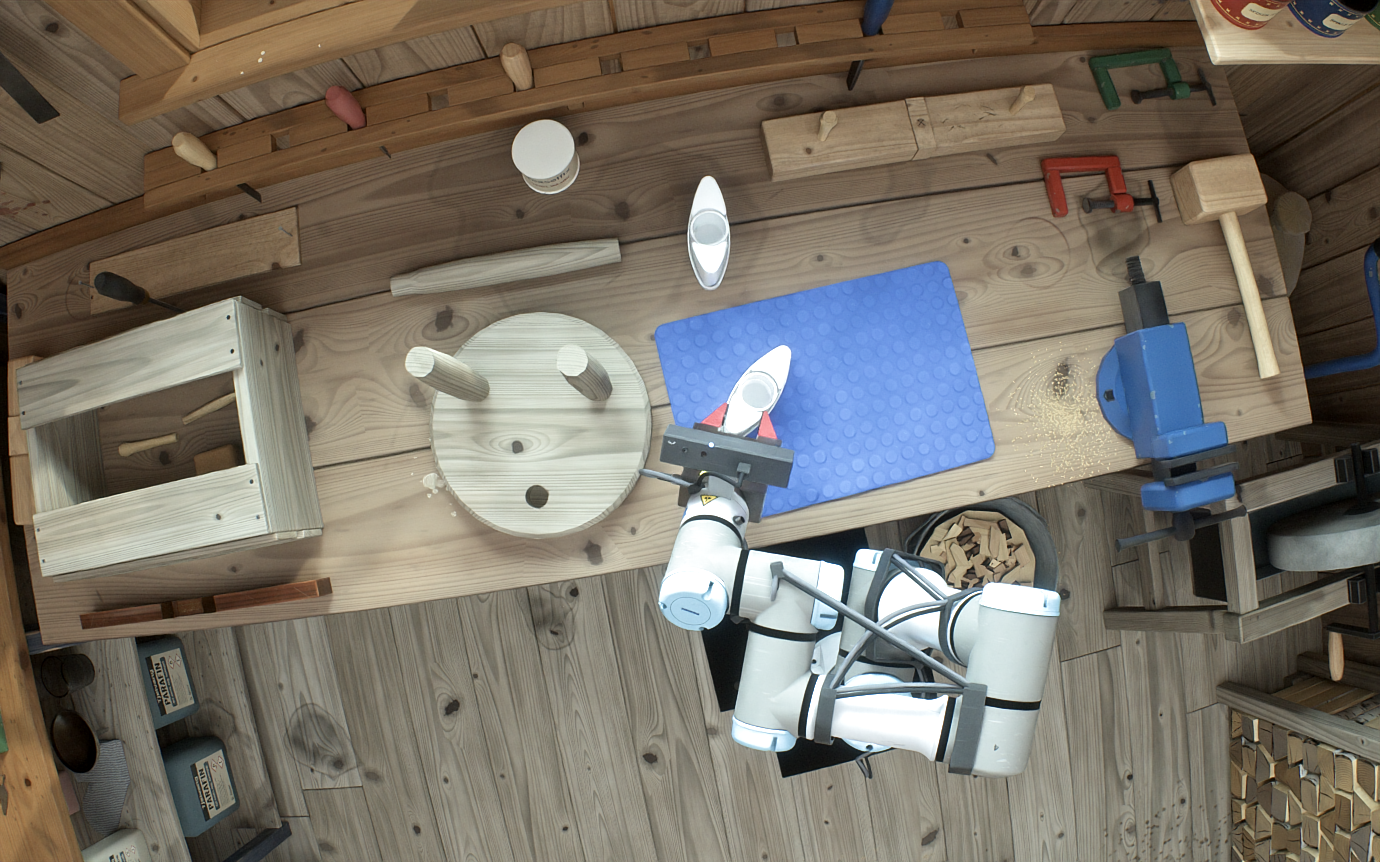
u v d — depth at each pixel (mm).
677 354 1198
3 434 1566
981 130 1183
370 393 1196
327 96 960
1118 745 2016
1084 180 1225
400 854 1987
